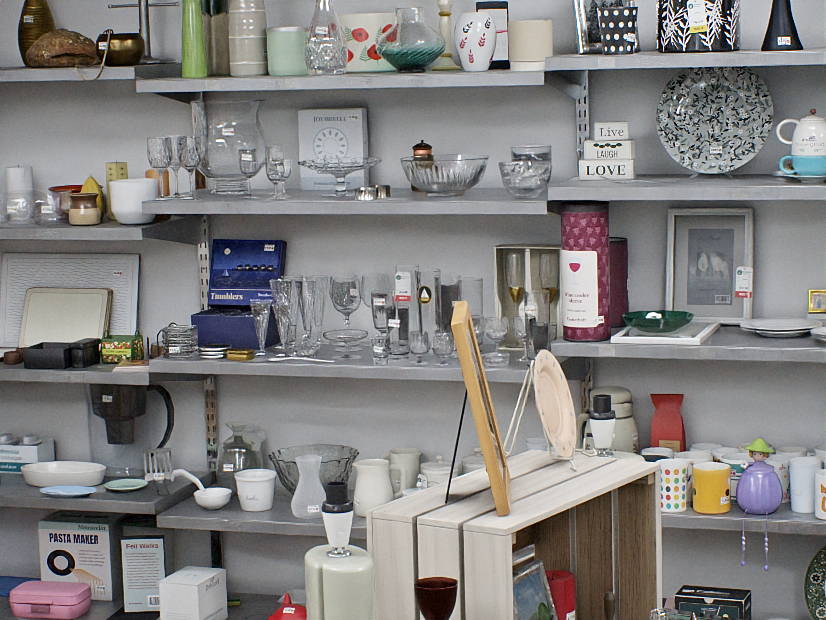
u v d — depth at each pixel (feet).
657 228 15.923
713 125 15.273
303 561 17.279
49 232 16.260
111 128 17.272
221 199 15.923
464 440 16.672
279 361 15.891
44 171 17.528
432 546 9.253
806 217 15.549
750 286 15.562
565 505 9.462
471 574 9.153
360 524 15.827
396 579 9.391
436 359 15.767
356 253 16.738
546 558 10.650
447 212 15.194
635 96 15.831
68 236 16.212
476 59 15.249
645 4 15.706
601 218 14.961
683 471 15.010
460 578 9.200
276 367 15.806
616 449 15.734
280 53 15.786
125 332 17.333
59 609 16.784
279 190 16.619
